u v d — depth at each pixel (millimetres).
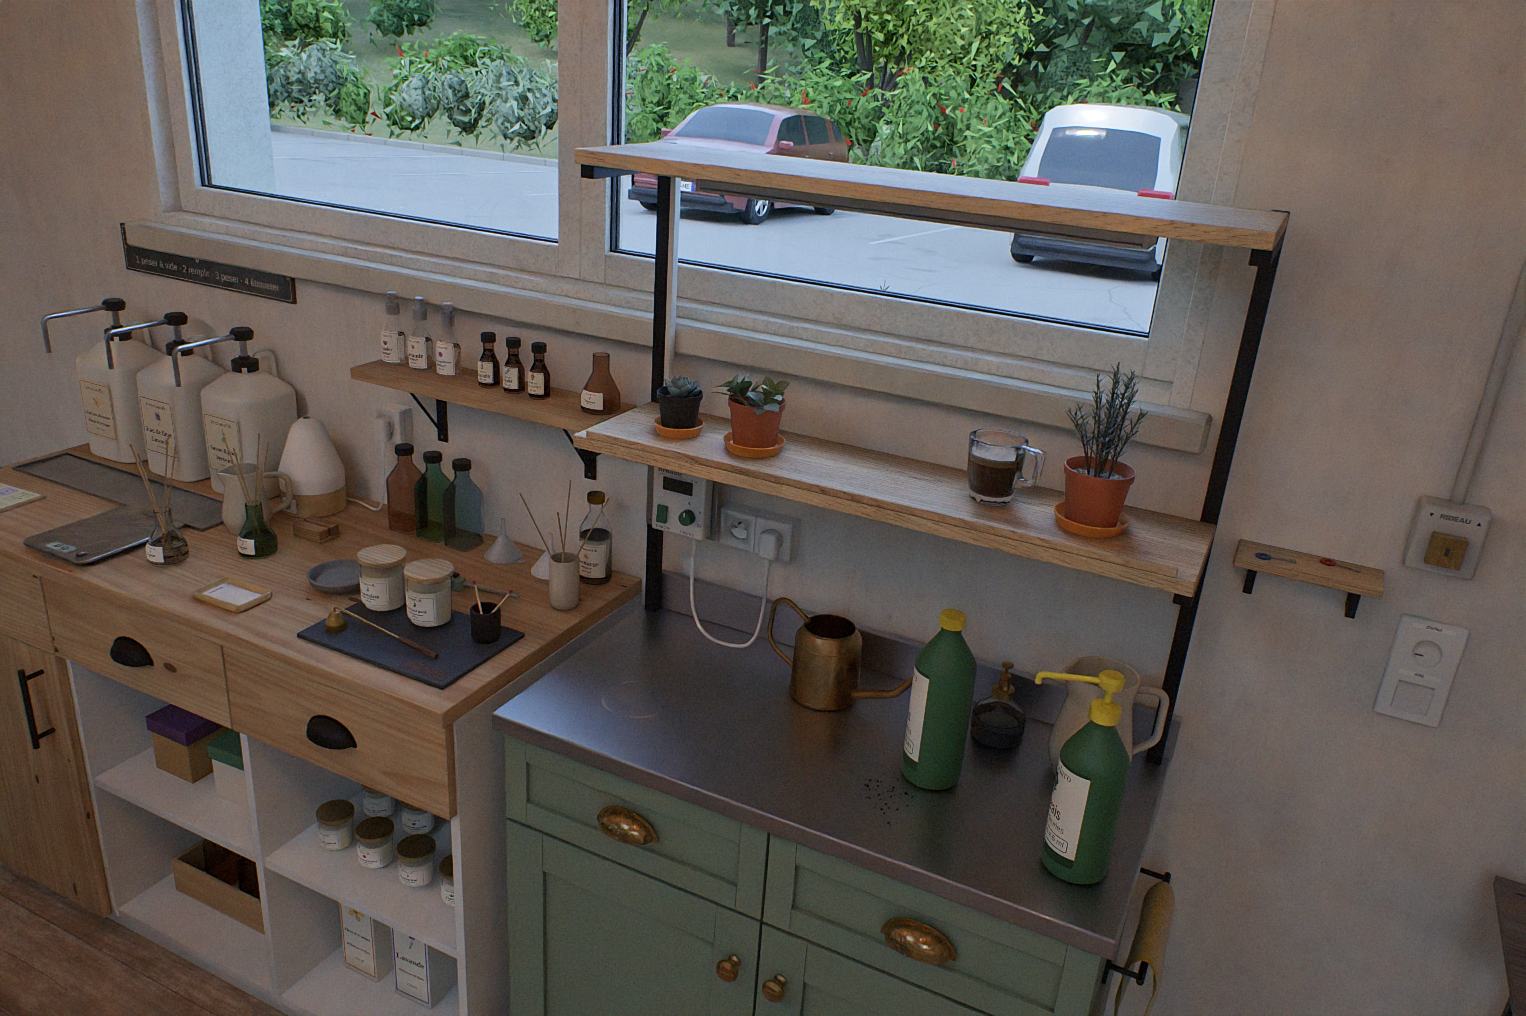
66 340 2688
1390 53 1364
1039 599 1785
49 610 2078
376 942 2190
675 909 1685
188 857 2422
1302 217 1459
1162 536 1498
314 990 2197
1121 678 1364
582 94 1924
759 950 1643
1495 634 1509
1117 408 1465
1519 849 1580
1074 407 1616
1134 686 1569
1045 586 1774
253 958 2261
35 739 2166
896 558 1876
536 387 1990
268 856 2065
